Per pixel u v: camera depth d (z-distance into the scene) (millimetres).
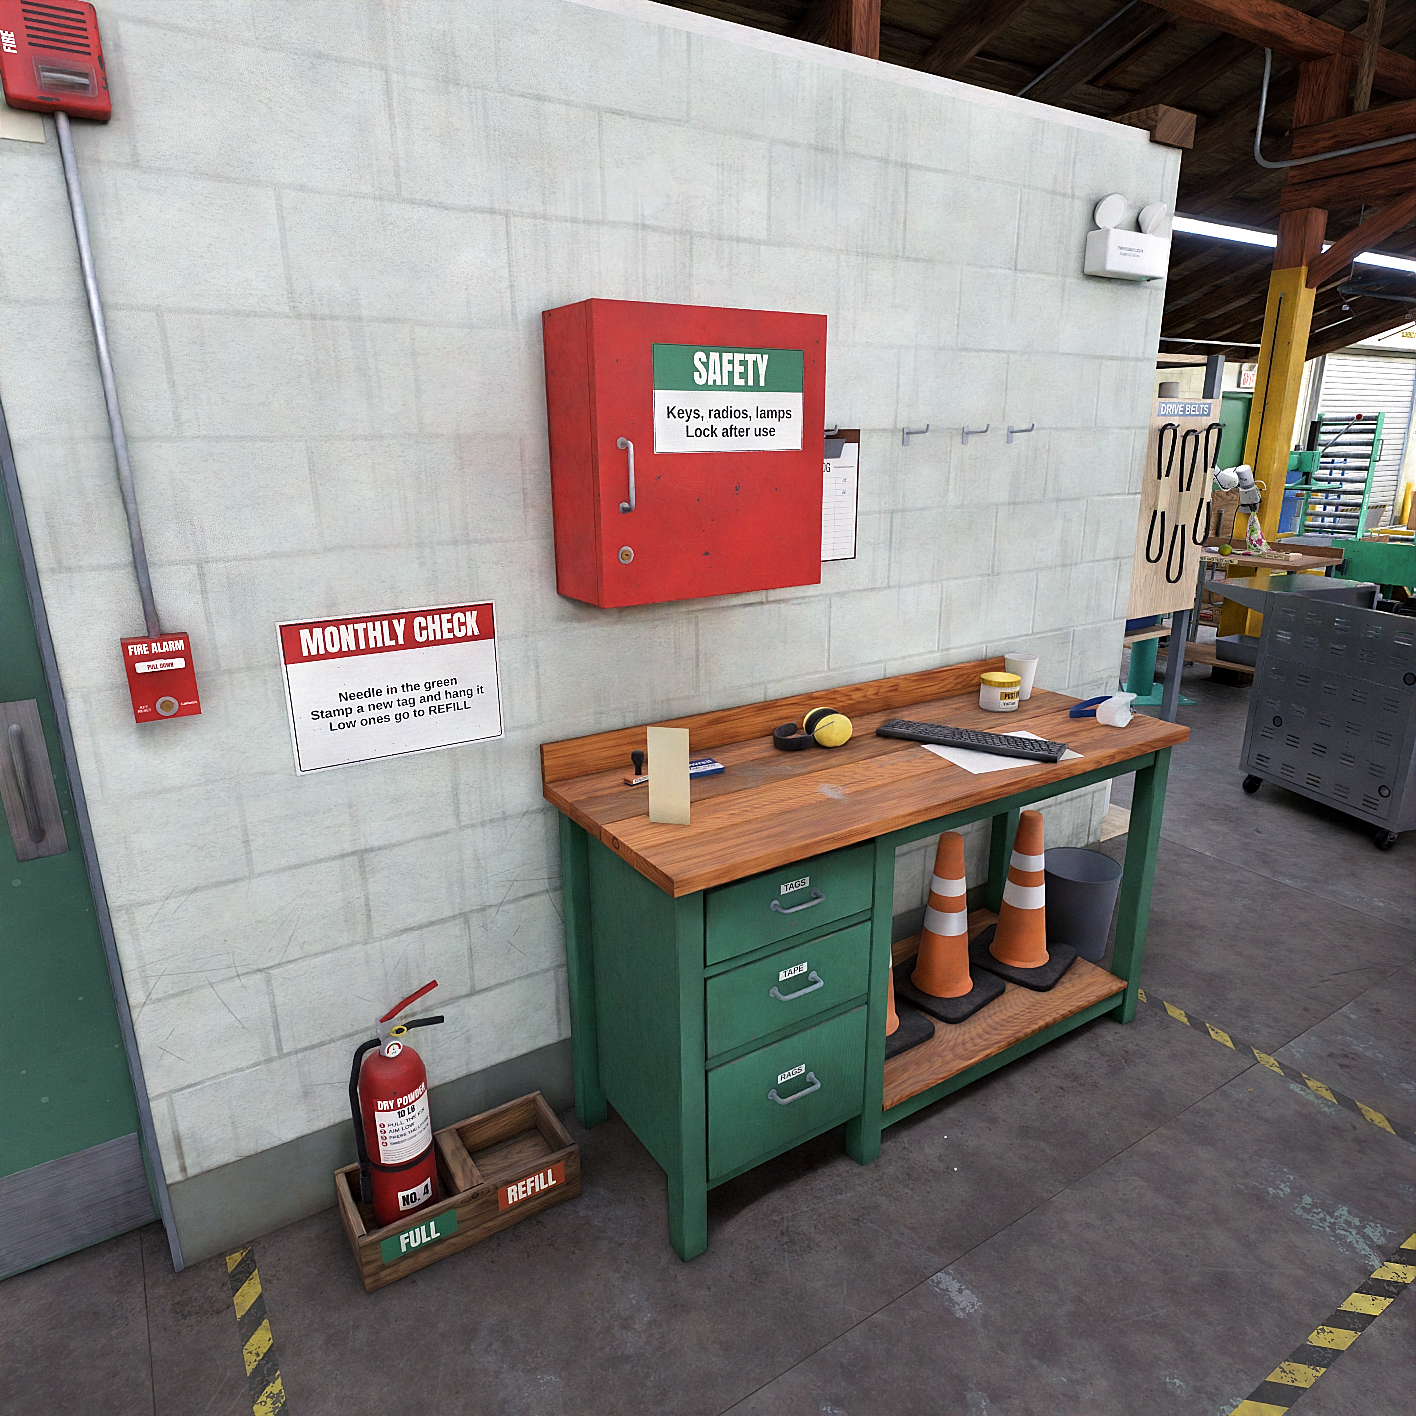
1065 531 2892
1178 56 5600
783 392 1949
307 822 1854
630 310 1728
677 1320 1807
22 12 1319
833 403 2305
